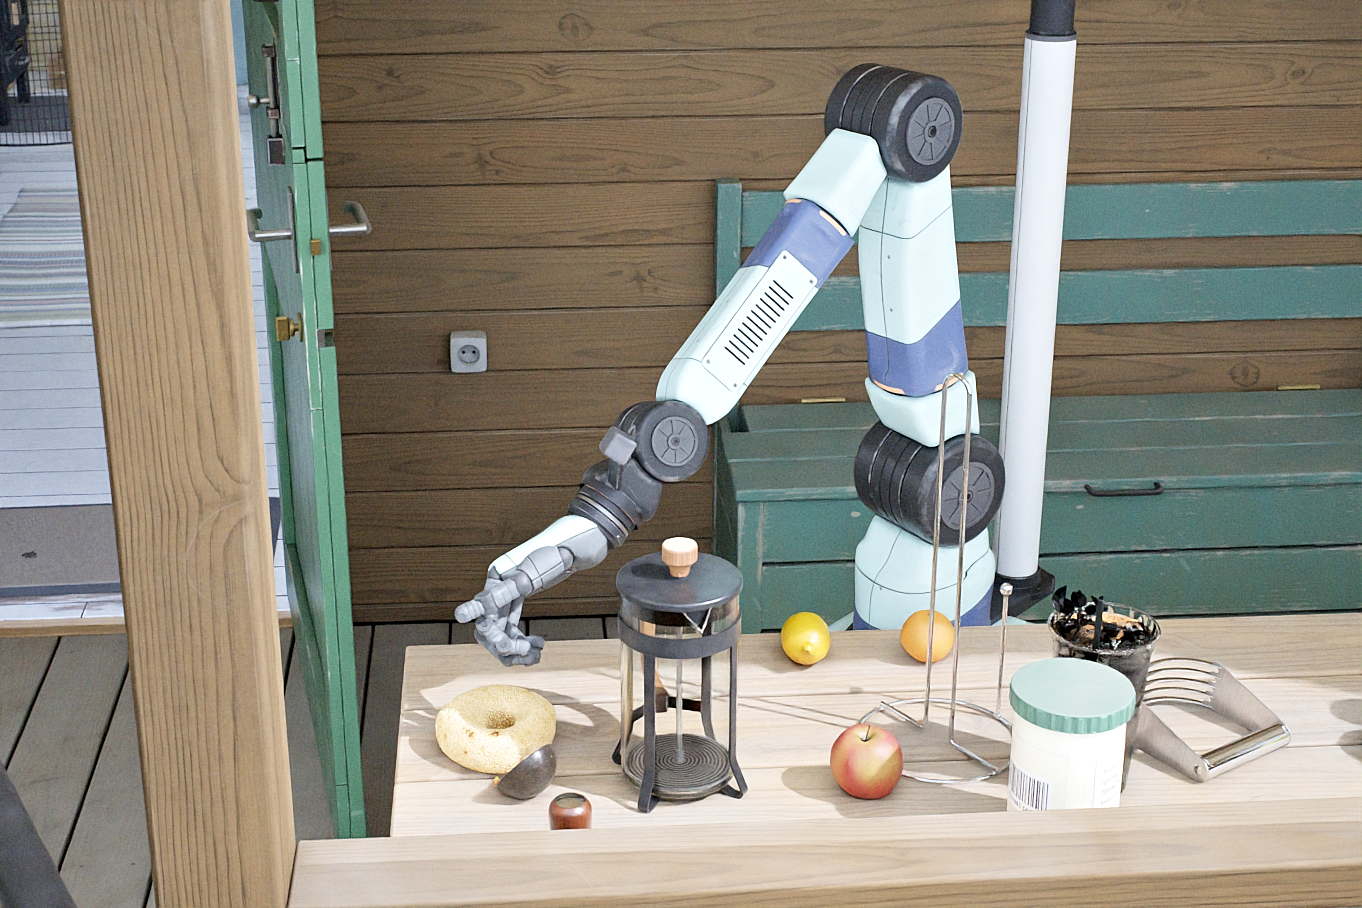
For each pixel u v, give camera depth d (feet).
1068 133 7.094
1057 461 11.807
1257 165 12.554
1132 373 13.000
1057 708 5.456
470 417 12.769
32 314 18.819
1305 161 12.568
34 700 12.387
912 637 6.639
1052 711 5.441
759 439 12.110
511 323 12.563
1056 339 12.875
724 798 5.946
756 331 6.251
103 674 12.620
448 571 13.147
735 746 5.921
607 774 6.094
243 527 4.450
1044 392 7.418
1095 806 5.549
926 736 6.274
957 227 12.409
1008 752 6.187
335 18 11.804
